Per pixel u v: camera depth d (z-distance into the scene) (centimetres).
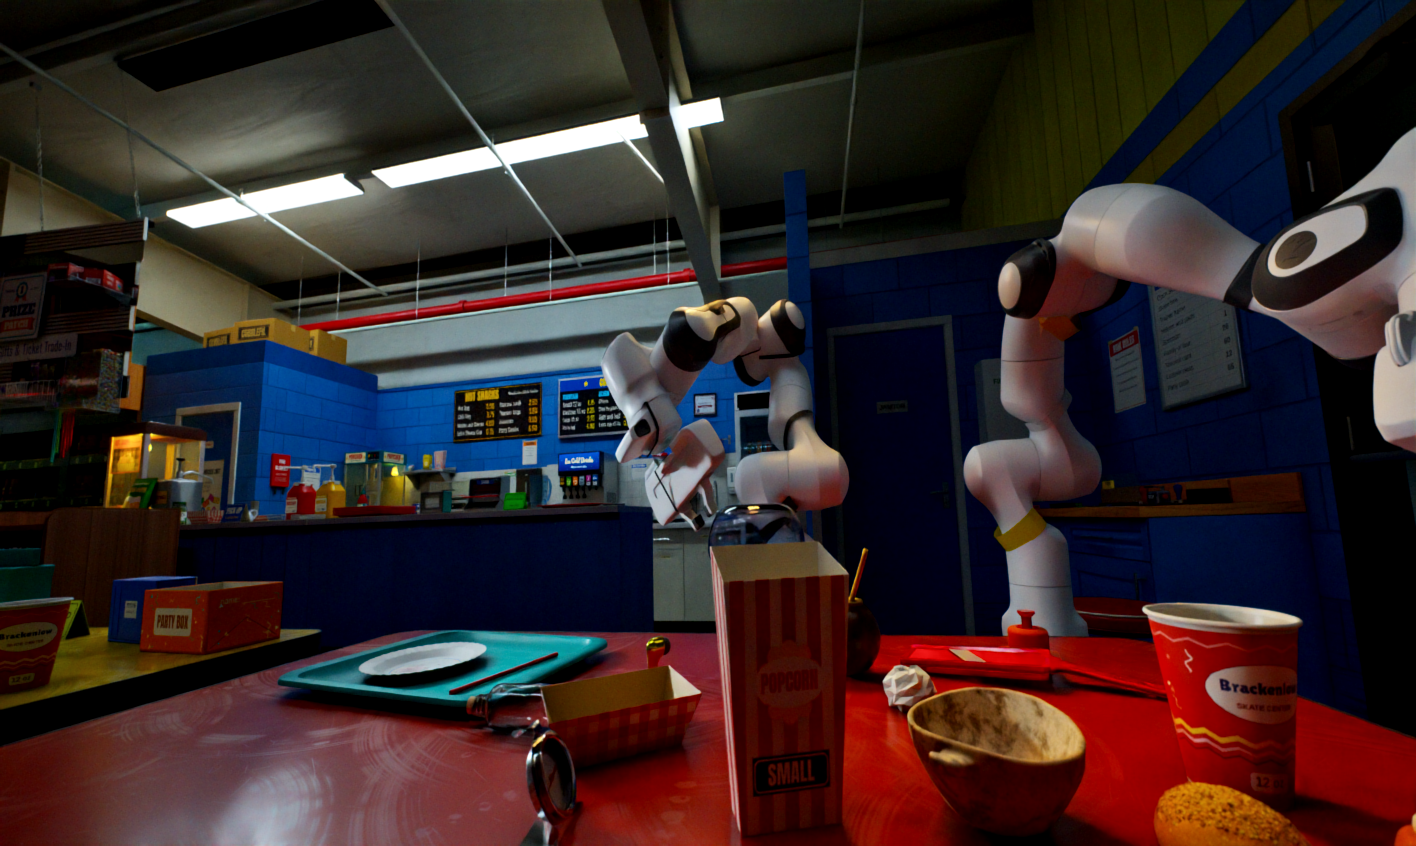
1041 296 84.5
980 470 101.3
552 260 626.0
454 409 631.7
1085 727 49.5
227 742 53.7
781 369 119.8
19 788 45.3
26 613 75.1
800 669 35.7
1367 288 46.5
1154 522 196.5
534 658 81.3
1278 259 51.1
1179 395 246.2
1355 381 172.0
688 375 89.4
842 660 36.2
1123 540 212.9
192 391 538.7
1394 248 43.8
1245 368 209.6
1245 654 35.5
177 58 377.3
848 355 359.2
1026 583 97.9
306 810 39.9
